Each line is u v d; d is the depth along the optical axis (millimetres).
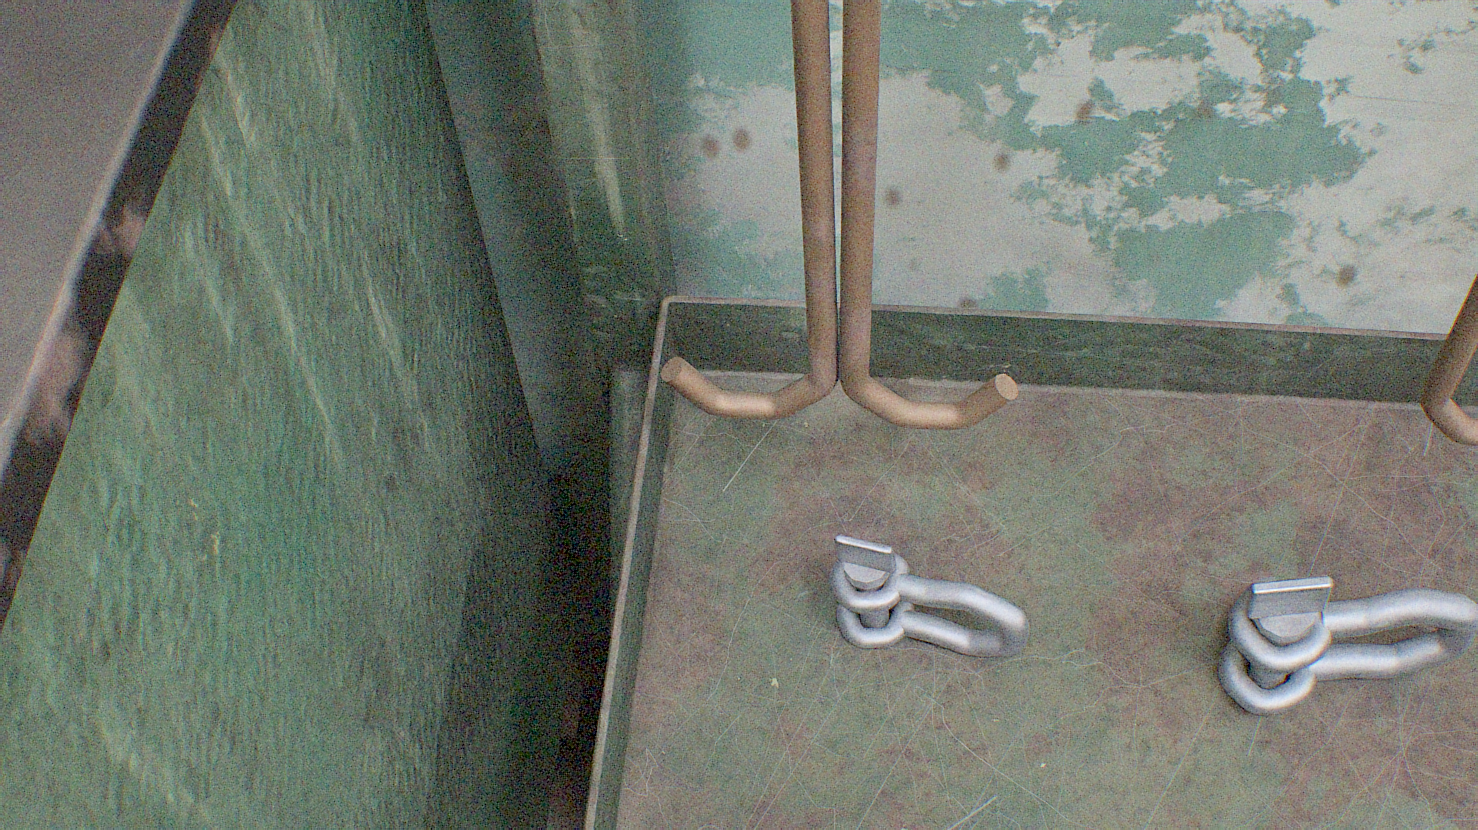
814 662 749
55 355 373
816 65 531
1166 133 777
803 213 596
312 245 603
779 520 792
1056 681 736
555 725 1106
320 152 605
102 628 444
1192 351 793
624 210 755
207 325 511
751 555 782
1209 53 731
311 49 588
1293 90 743
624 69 683
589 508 1113
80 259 385
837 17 739
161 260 474
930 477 802
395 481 723
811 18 514
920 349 813
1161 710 724
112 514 449
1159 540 774
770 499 799
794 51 532
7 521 353
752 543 786
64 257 384
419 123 731
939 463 806
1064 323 785
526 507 991
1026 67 752
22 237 389
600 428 1032
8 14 439
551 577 1075
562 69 685
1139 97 759
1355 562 760
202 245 503
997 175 814
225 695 536
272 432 572
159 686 483
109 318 401
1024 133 788
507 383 928
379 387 694
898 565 725
